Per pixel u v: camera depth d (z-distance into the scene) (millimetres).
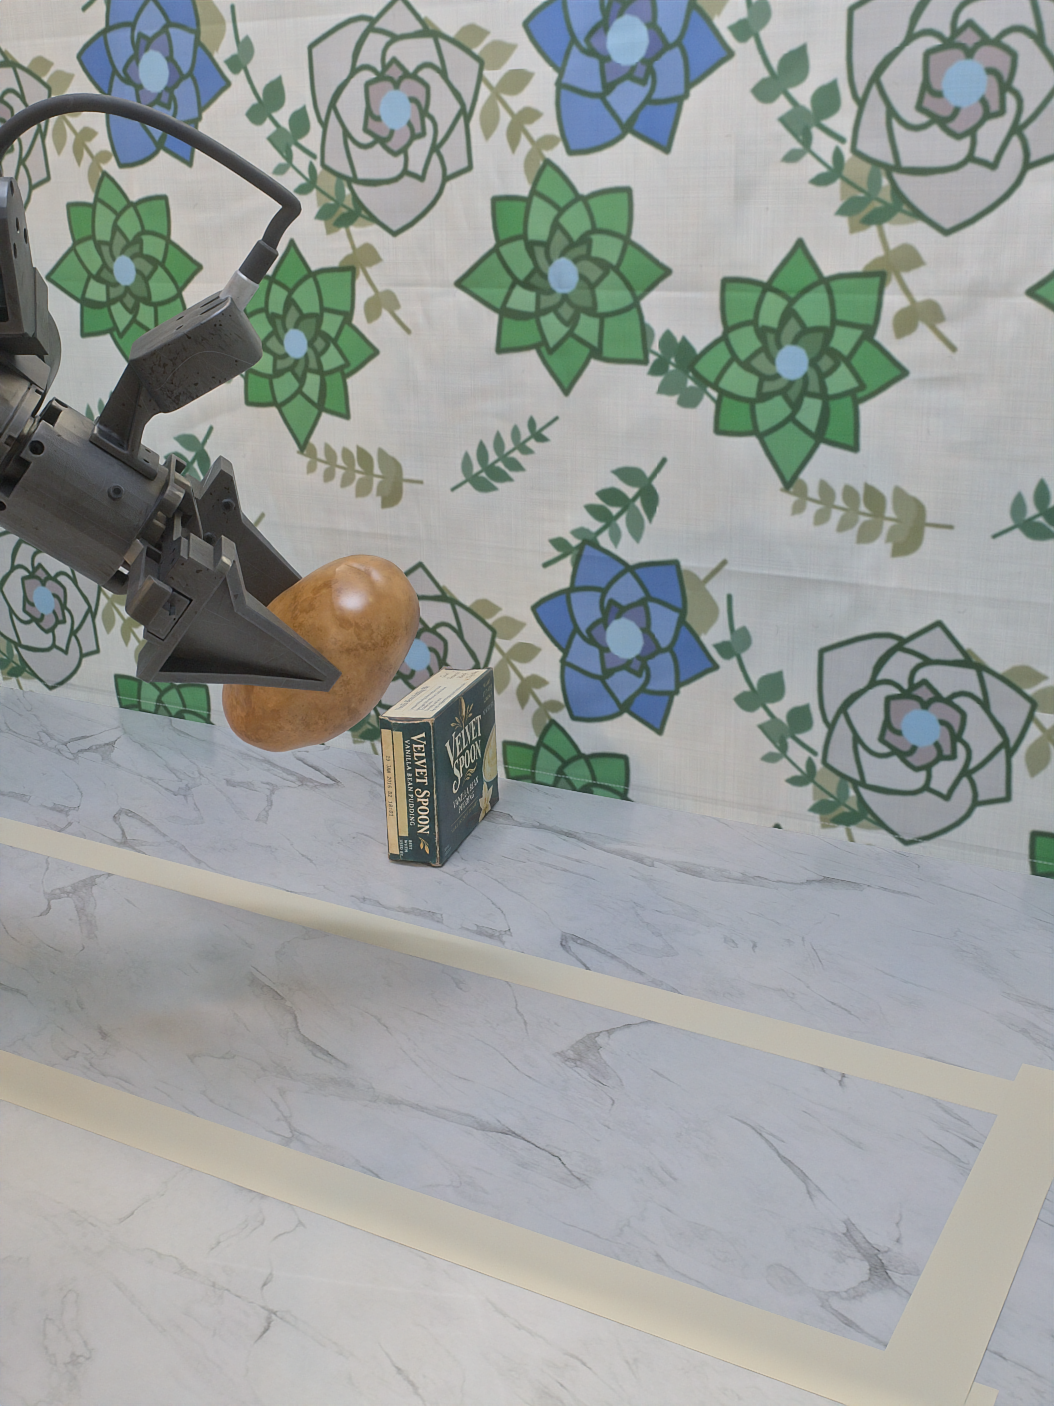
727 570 906
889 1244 564
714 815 956
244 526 709
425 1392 497
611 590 947
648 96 850
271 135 973
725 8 817
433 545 1000
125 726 1137
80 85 1033
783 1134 631
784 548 885
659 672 947
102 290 1073
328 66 940
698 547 911
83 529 623
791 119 816
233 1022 723
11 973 772
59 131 1053
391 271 958
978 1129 633
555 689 986
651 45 841
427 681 937
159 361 606
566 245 897
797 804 927
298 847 919
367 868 889
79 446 619
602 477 928
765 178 831
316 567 1051
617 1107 651
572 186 886
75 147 1050
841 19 790
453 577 1000
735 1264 555
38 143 1064
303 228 980
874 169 803
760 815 941
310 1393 497
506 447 954
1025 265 781
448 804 889
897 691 876
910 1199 589
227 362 611
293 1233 574
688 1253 561
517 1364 508
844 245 821
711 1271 551
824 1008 729
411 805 878
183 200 1019
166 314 1052
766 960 775
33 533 626
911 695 873
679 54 835
